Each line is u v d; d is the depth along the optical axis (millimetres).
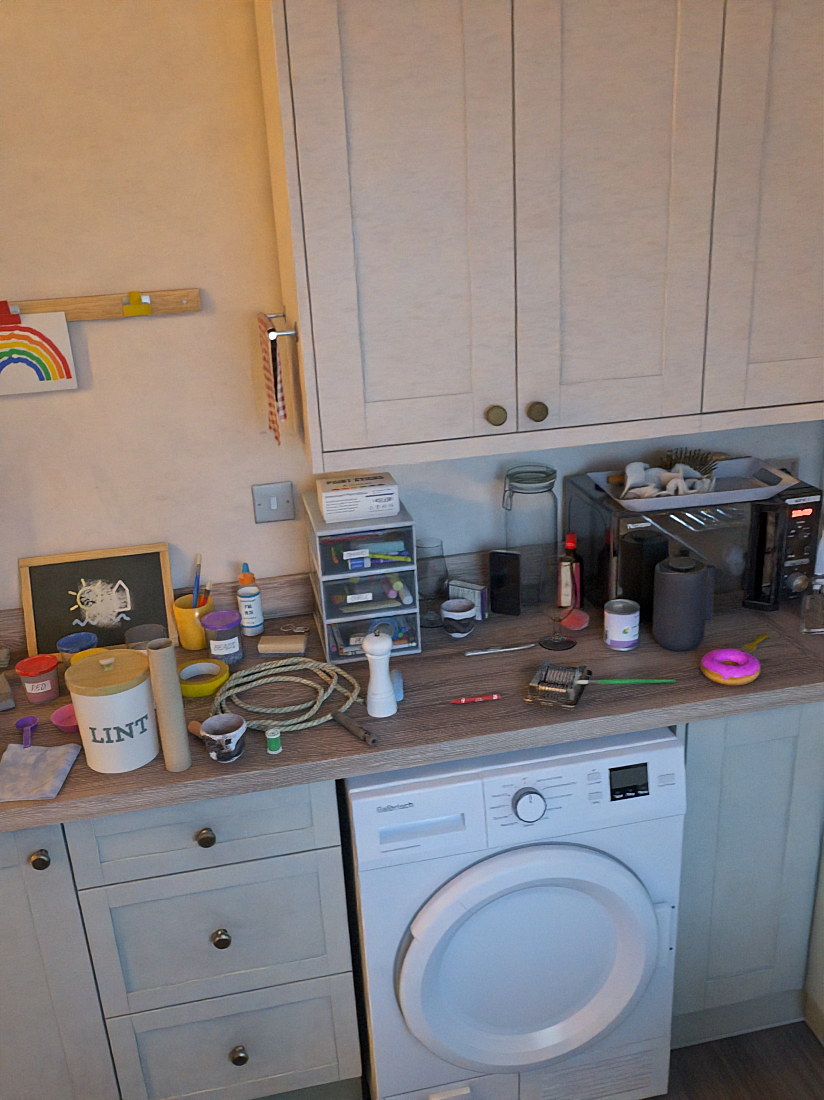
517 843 1730
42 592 2038
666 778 1752
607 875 1742
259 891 1738
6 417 1943
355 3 1514
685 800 1770
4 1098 1782
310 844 1721
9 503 2002
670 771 1755
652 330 1797
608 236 1720
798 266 1813
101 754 1629
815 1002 2065
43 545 2046
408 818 1674
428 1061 1866
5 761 1676
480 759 1739
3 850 1603
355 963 2029
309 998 1841
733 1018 2168
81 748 1718
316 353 1684
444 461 2162
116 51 1764
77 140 1801
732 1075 2093
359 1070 1929
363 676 1911
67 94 1772
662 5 1606
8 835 1596
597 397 1817
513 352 1754
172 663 1573
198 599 2088
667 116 1670
